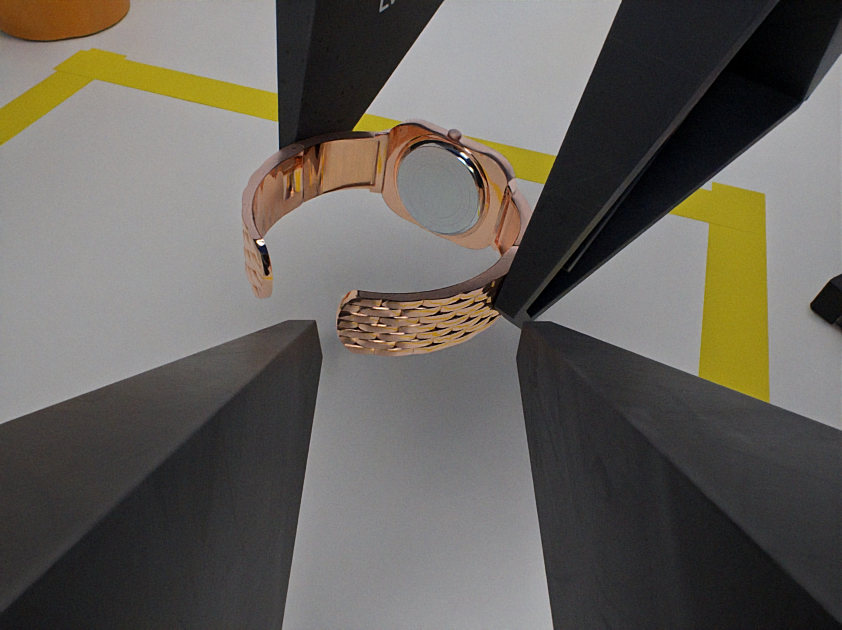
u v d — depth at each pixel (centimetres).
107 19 40.4
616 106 9.7
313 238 28.5
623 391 6.4
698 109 12.8
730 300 26.8
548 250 11.3
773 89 12.4
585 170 10.4
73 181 30.6
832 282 25.3
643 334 25.4
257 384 7.0
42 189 30.1
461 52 40.6
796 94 12.1
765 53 11.6
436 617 18.1
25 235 28.0
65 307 25.3
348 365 23.9
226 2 44.2
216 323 25.0
